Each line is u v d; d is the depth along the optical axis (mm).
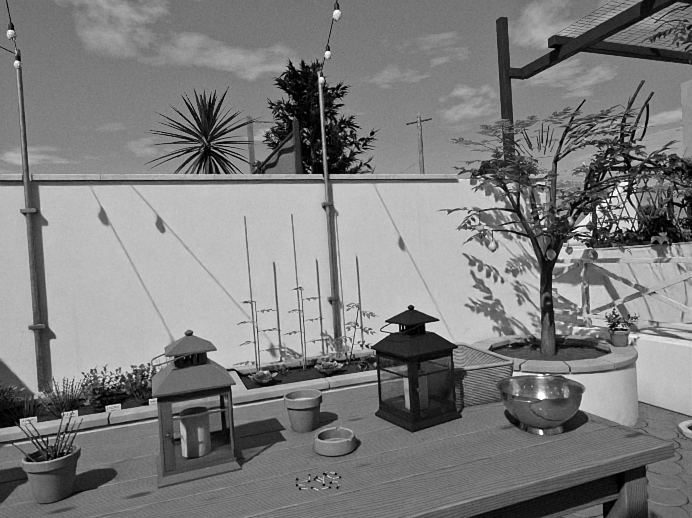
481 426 1305
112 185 3089
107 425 2404
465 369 1456
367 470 1084
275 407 1580
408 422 1318
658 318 5876
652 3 3362
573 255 5954
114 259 3089
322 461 1146
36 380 2932
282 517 910
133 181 3133
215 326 3307
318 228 3574
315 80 4917
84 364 3024
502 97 4627
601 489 1114
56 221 2977
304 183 3539
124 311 3107
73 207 3010
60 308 2980
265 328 3428
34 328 2890
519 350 3836
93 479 1125
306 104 4974
